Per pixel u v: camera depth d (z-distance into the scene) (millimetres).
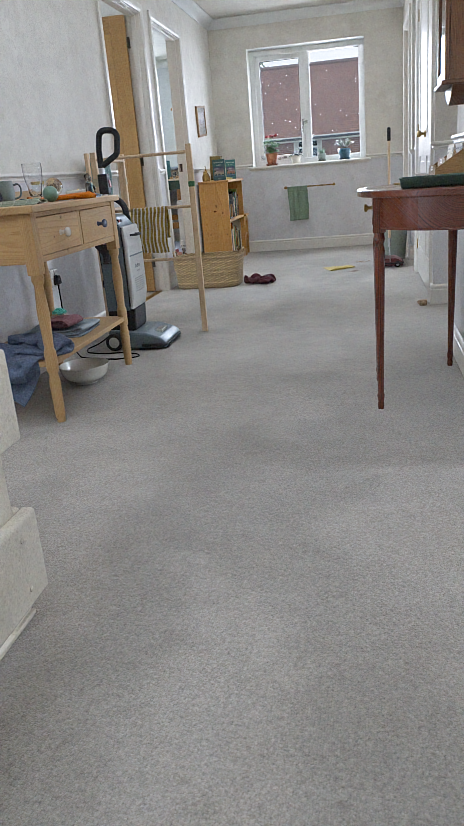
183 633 1385
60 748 1126
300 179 7594
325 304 4562
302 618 1400
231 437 2394
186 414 2666
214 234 6814
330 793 1004
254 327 4062
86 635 1404
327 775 1034
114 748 1117
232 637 1360
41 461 2324
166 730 1144
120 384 3138
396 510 1800
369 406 2584
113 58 5135
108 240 3180
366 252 7033
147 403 2838
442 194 2070
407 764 1041
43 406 2914
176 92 6241
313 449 2234
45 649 1372
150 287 5668
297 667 1263
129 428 2566
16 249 2496
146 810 1002
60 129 3722
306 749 1084
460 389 2687
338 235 7715
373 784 1013
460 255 2977
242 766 1062
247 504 1901
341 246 7733
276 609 1435
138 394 2968
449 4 2300
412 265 5917
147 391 3000
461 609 1386
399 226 2234
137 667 1299
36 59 3462
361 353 3313
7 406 1343
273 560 1617
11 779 1074
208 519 1836
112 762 1090
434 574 1510
